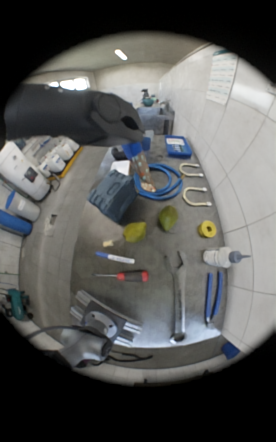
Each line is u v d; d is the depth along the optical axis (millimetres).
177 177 438
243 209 220
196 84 281
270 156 104
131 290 246
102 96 64
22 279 705
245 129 154
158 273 269
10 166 558
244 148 184
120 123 102
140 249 304
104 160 517
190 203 364
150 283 255
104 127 86
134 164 222
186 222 340
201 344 421
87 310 179
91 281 253
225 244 292
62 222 1266
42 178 1305
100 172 470
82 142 120
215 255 217
